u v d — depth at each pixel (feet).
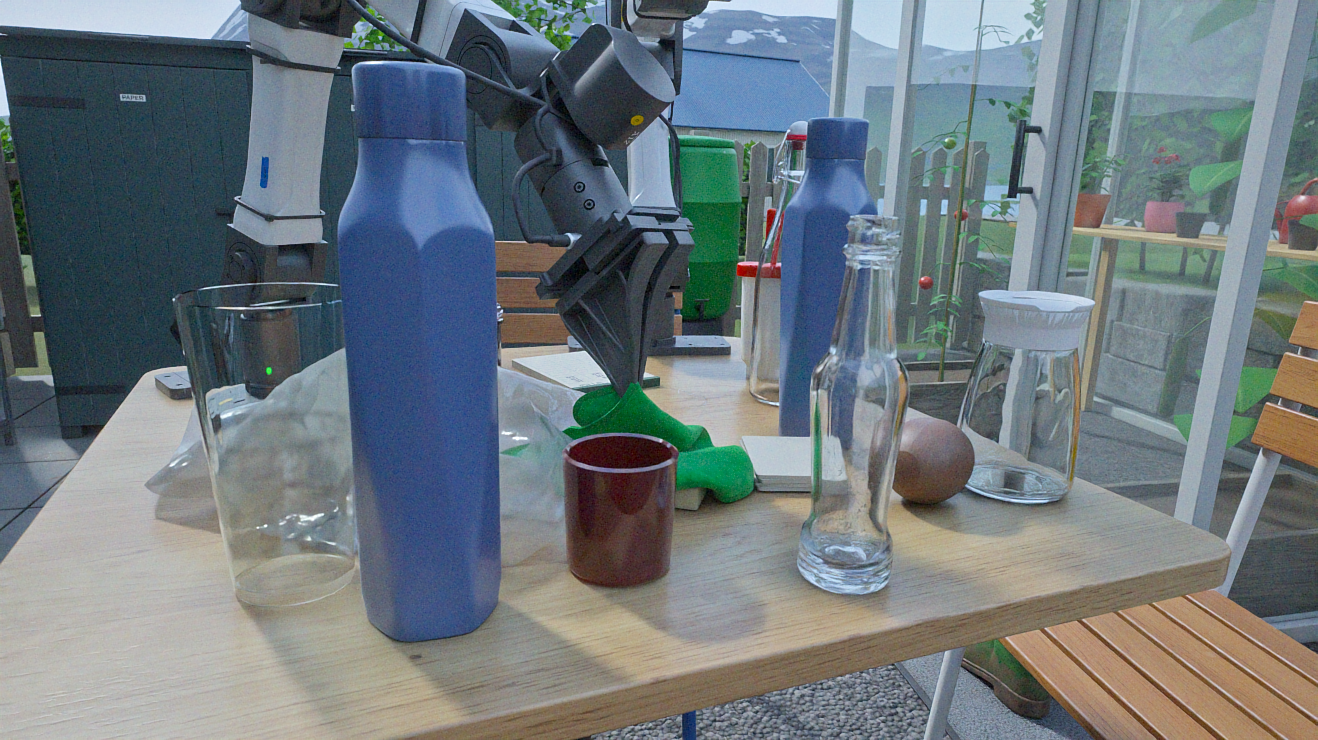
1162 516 1.867
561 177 1.911
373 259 1.148
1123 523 1.823
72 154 8.731
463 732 1.121
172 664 1.228
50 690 1.164
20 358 11.742
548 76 1.898
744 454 1.925
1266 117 4.842
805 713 5.015
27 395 11.052
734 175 12.097
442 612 1.296
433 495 1.236
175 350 9.428
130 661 1.233
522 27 2.080
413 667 1.234
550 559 1.581
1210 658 3.015
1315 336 3.274
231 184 9.156
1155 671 2.925
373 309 1.167
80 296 9.067
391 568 1.261
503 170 9.816
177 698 1.152
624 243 1.805
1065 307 1.903
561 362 3.038
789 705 5.085
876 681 5.350
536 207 10.013
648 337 1.938
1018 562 1.624
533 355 3.259
